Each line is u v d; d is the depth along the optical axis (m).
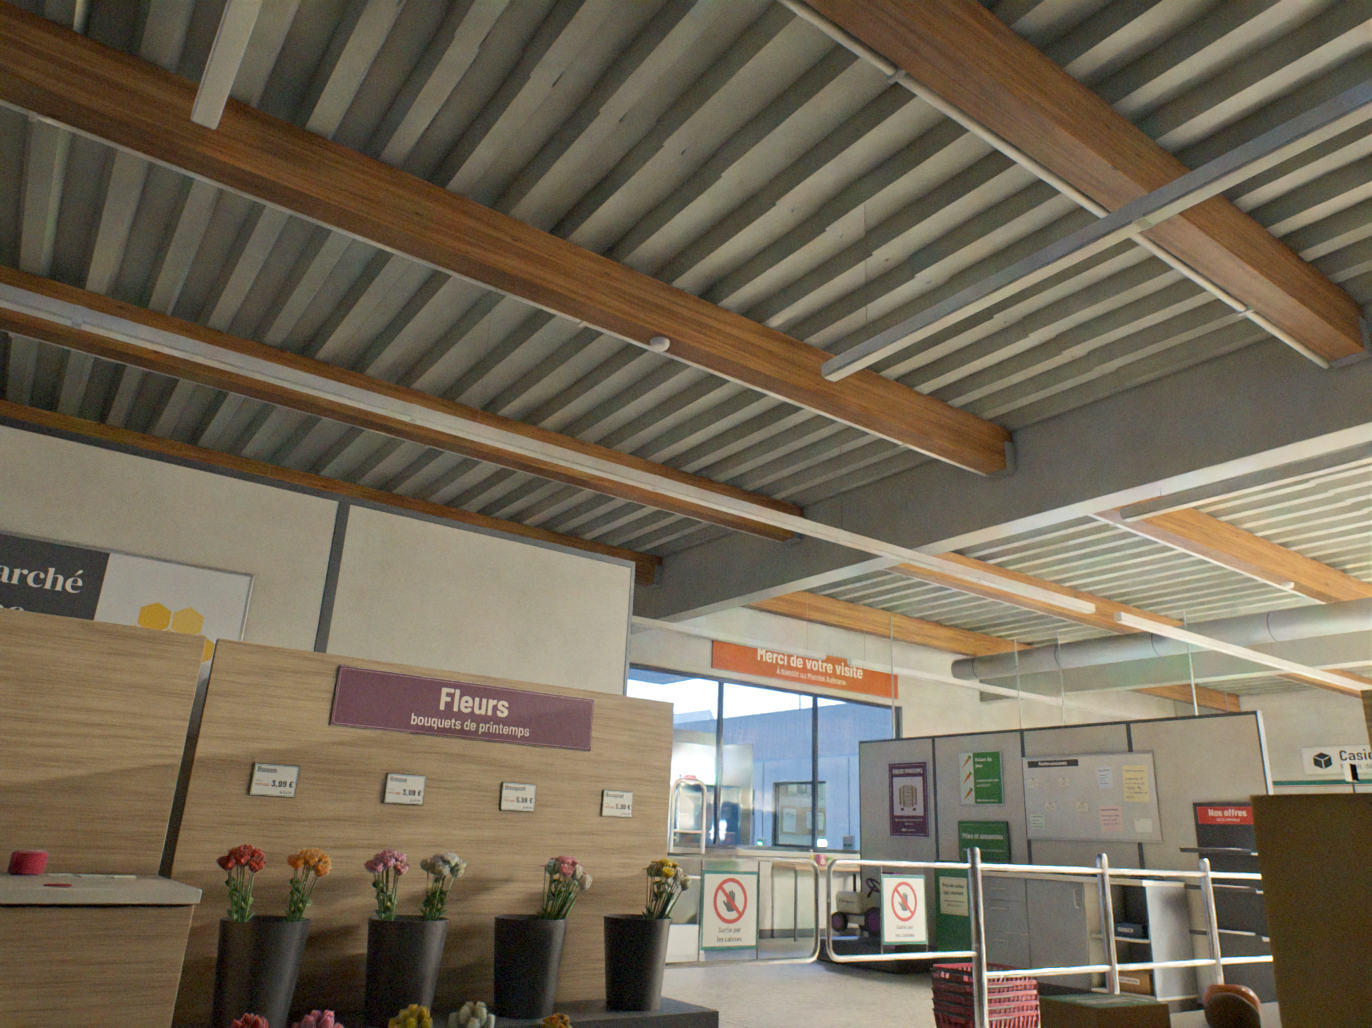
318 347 5.998
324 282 5.416
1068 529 8.612
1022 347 5.573
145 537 2.961
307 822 2.784
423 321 5.584
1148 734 7.687
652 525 9.014
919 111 3.834
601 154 4.304
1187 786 7.352
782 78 3.832
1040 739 8.464
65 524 2.845
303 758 2.818
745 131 4.096
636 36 3.663
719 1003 6.375
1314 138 2.772
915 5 3.078
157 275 5.275
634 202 4.618
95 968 1.960
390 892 2.872
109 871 2.481
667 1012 2.982
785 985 7.339
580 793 3.313
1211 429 5.511
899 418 5.977
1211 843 7.099
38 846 2.408
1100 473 6.034
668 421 6.767
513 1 3.534
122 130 3.697
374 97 4.028
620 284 4.904
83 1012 1.932
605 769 3.391
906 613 12.034
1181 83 3.769
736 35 3.638
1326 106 2.729
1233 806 7.031
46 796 2.441
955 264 4.818
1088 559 9.444
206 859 2.614
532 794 3.204
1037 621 12.010
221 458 7.683
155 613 2.918
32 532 2.792
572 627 3.765
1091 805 7.930
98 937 1.975
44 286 5.295
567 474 7.007
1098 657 10.995
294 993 2.662
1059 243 3.396
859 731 15.901
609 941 3.059
